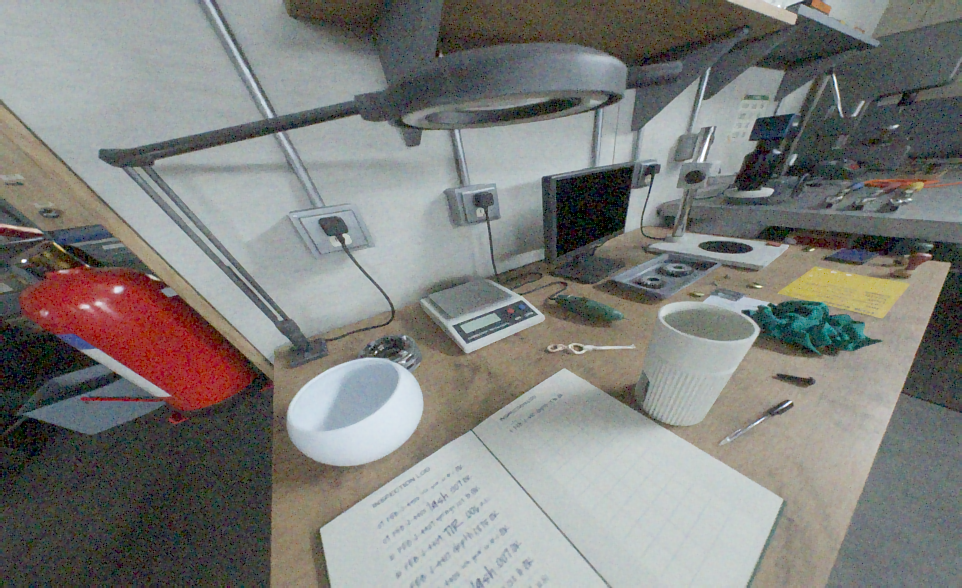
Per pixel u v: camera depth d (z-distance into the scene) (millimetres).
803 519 243
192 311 520
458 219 637
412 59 386
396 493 283
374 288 640
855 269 644
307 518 278
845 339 411
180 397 520
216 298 489
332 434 263
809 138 1299
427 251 670
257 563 755
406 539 248
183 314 498
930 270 609
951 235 647
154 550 804
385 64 451
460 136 569
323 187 499
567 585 213
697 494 259
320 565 244
